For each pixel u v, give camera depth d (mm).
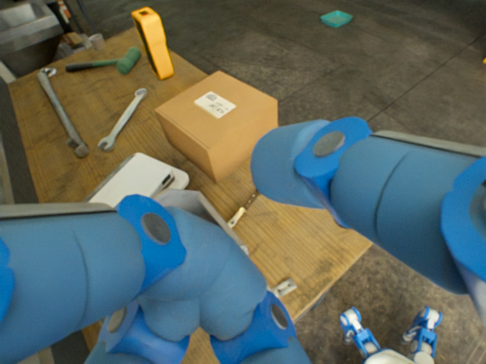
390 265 1307
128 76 922
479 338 1077
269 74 2342
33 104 886
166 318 57
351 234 516
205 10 3394
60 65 1043
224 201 582
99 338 59
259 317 60
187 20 3240
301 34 2770
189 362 407
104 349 54
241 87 632
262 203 572
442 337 1093
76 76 969
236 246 67
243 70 2412
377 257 1338
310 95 2129
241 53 2602
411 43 2561
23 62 1469
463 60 2334
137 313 56
